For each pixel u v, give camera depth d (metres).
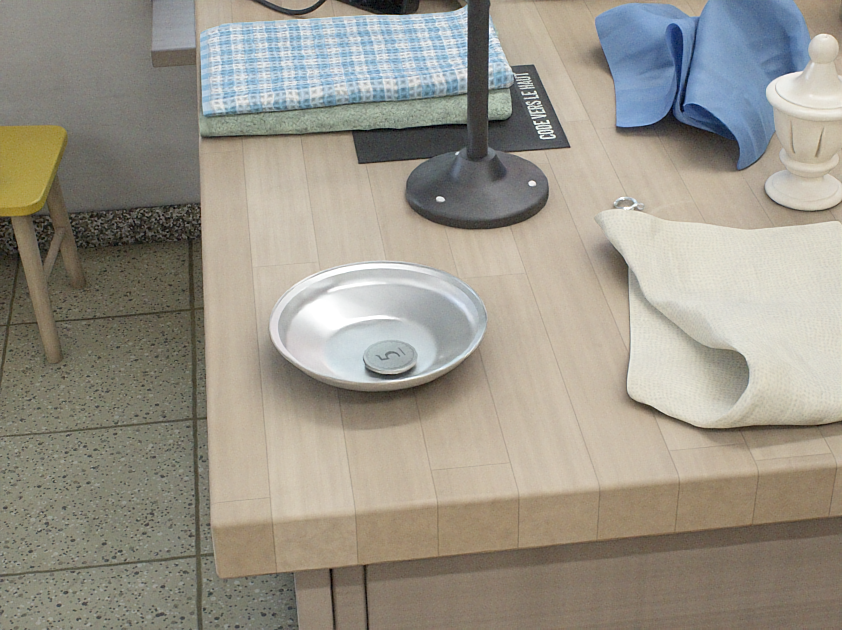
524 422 0.862
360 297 0.951
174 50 2.404
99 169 2.719
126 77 2.633
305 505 0.808
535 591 0.873
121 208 2.766
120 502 2.223
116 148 2.701
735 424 0.843
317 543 0.814
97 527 2.181
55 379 2.469
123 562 2.122
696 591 0.889
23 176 2.406
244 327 0.943
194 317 2.605
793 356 0.869
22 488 2.252
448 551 0.828
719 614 0.902
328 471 0.830
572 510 0.824
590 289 0.970
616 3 1.333
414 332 0.933
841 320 0.913
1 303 2.650
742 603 0.899
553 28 1.293
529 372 0.900
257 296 0.970
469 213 1.030
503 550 0.834
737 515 0.841
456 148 1.121
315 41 1.210
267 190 1.079
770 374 0.837
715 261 0.977
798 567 0.889
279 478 0.826
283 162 1.112
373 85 1.138
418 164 1.106
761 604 0.902
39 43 2.581
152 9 2.530
